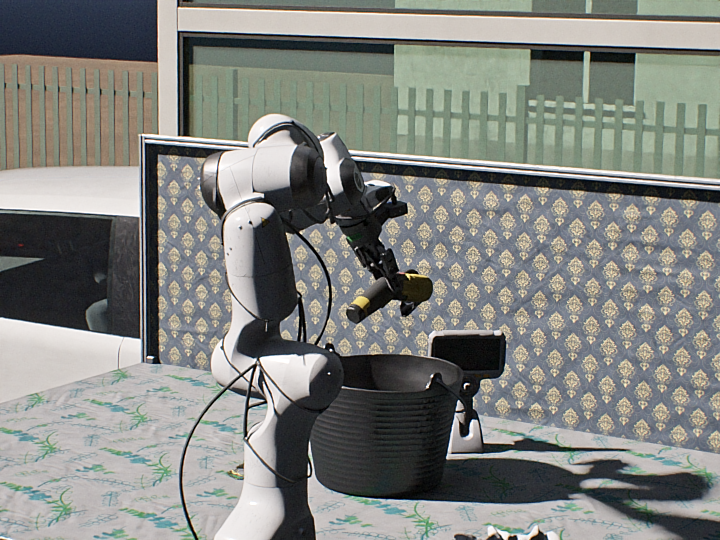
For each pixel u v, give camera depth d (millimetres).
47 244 8862
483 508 3489
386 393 3463
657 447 3941
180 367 4638
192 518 3405
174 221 4589
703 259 3850
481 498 3553
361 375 3782
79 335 7093
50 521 3377
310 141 3149
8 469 3711
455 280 4179
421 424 3509
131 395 4340
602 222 3962
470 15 4339
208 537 3295
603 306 3989
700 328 3876
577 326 4030
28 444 3899
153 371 4590
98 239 8747
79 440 3936
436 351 3842
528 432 4050
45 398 4300
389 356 3783
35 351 7141
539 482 3667
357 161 4274
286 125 3101
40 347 7132
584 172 3946
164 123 4764
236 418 4138
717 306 3848
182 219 4575
